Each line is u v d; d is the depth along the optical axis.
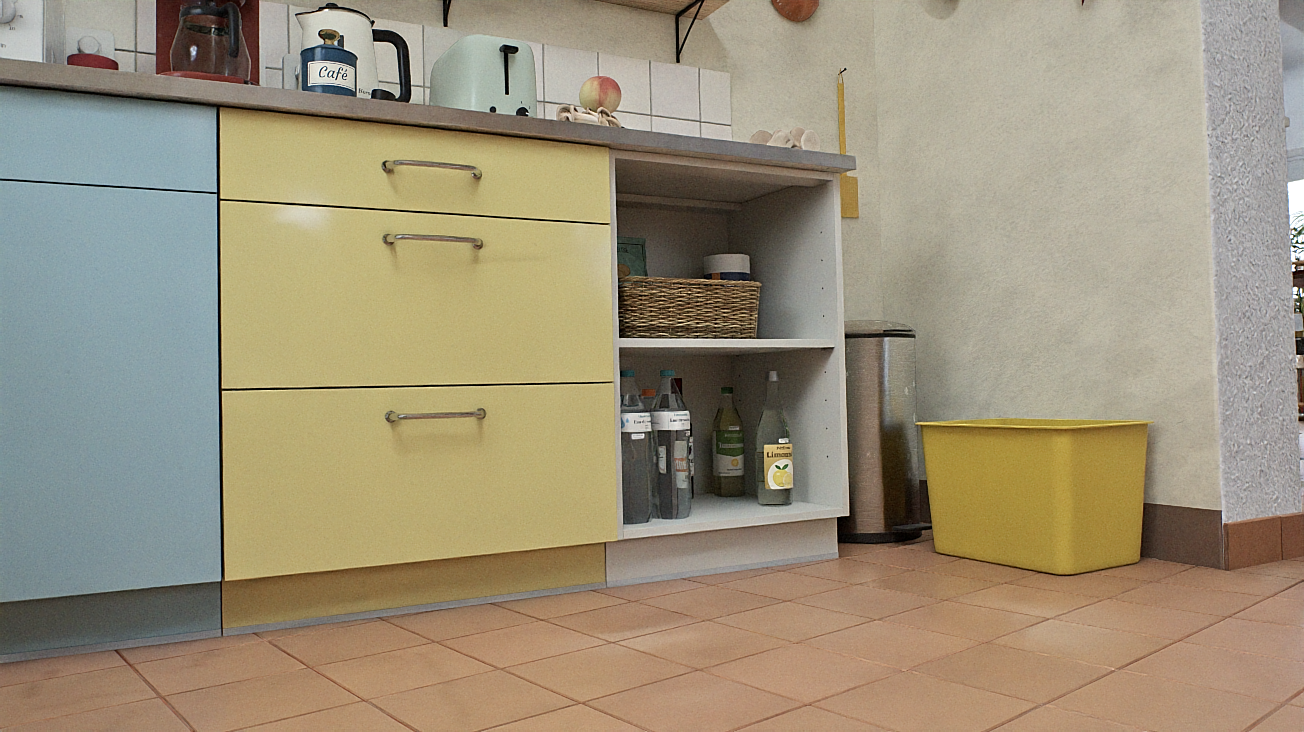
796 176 2.074
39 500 1.386
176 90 1.468
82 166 1.427
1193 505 1.945
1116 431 1.930
